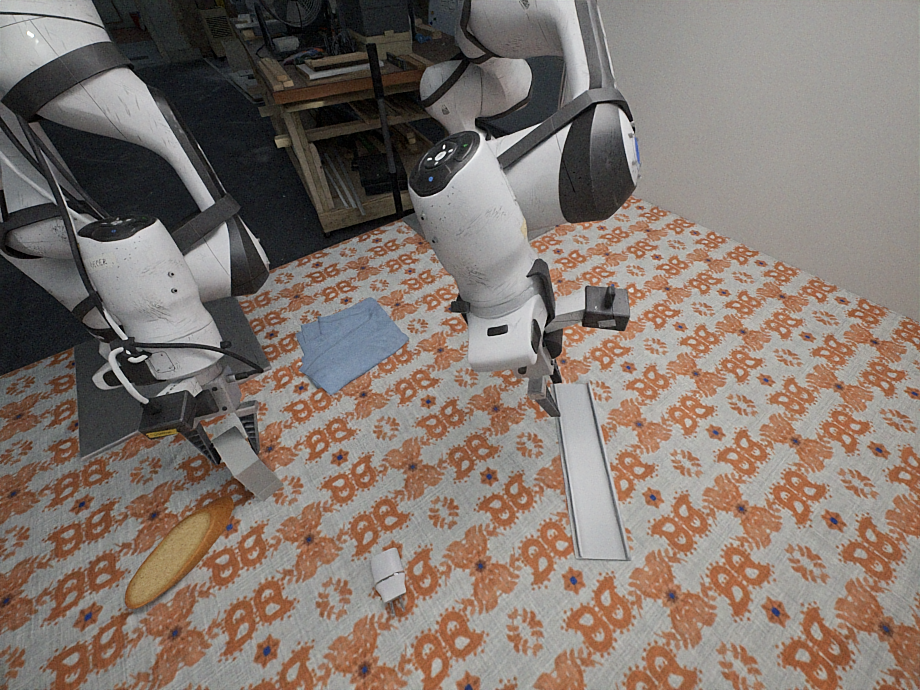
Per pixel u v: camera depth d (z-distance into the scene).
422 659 0.453
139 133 0.412
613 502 0.564
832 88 0.740
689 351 0.761
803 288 0.878
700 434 0.639
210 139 3.889
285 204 2.935
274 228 2.705
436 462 0.618
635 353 0.761
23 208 0.450
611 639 0.461
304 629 0.475
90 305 0.589
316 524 0.558
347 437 0.652
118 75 0.388
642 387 0.706
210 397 0.478
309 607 0.490
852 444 0.620
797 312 0.826
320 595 0.499
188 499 0.588
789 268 0.928
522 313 0.347
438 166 0.290
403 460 0.621
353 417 0.678
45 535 0.558
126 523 0.566
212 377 0.479
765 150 0.870
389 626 0.475
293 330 0.828
